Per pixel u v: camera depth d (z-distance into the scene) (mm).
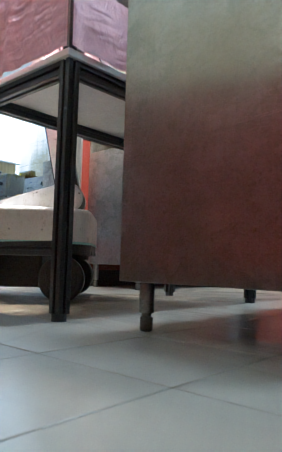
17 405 513
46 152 5994
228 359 801
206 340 992
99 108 1697
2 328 1078
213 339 1008
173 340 985
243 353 861
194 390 596
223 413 507
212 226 946
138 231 1082
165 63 1070
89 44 1303
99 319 1298
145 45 1119
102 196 2948
